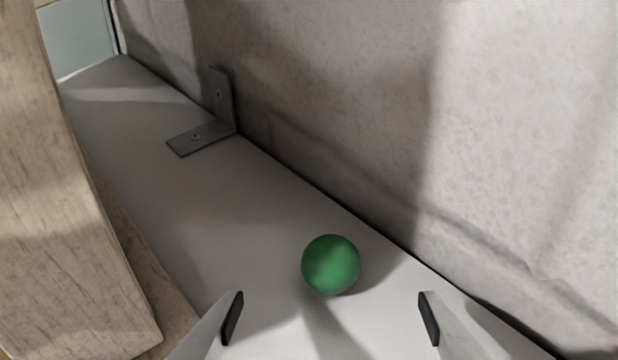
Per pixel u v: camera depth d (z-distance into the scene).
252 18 0.264
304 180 0.291
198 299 0.218
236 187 0.289
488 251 0.193
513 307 0.193
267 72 0.279
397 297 0.213
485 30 0.146
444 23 0.159
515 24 0.135
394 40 0.184
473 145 0.175
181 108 0.384
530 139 0.151
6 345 0.126
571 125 0.134
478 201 0.186
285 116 0.286
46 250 0.124
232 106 0.329
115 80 0.452
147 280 0.209
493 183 0.175
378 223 0.255
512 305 0.194
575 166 0.139
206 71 0.354
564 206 0.150
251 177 0.297
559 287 0.166
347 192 0.267
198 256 0.242
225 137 0.338
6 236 0.113
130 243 0.231
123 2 0.462
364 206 0.259
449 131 0.183
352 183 0.259
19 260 0.119
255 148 0.324
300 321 0.205
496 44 0.145
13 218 0.112
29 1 0.101
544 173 0.152
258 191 0.285
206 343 0.134
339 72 0.223
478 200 0.186
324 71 0.233
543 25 0.126
